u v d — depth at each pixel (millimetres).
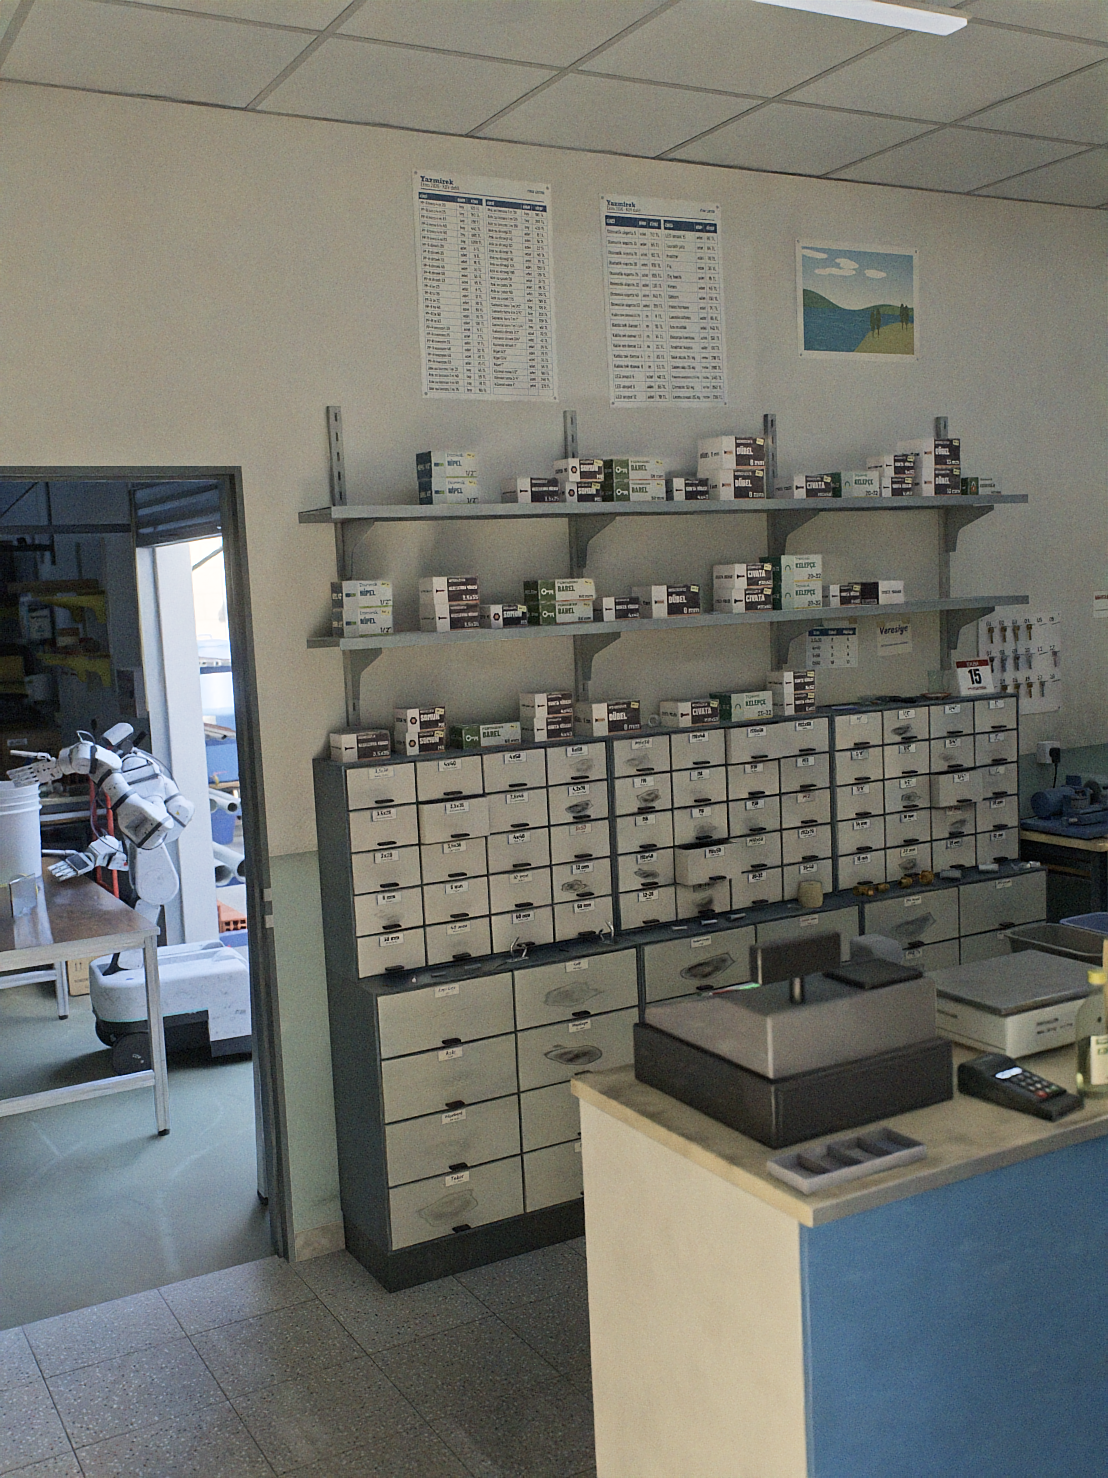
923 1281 2123
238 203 3657
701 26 3236
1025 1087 2312
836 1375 2054
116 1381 3393
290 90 3525
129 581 7025
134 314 3554
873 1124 2275
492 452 4049
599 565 4244
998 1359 2211
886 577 4776
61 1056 5833
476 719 4087
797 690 4438
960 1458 2187
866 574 4734
